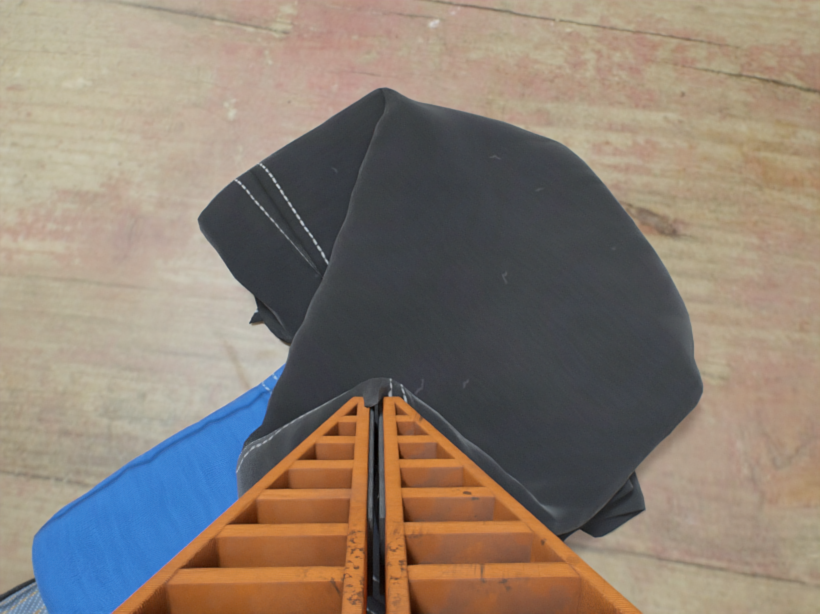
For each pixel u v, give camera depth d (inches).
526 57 11.00
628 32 11.08
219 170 10.57
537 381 8.42
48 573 7.13
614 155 10.39
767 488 8.82
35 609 7.49
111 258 10.18
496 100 10.77
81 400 9.52
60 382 9.62
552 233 9.05
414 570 3.58
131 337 9.78
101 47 11.38
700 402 9.19
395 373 8.10
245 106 10.92
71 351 9.75
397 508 4.21
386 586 3.71
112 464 9.23
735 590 8.46
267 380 8.89
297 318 8.86
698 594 8.46
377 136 8.88
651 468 8.95
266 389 8.72
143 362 9.66
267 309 9.54
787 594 8.43
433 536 3.95
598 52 10.98
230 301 9.90
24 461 9.29
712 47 10.93
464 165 9.02
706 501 8.80
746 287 9.67
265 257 9.14
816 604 8.38
